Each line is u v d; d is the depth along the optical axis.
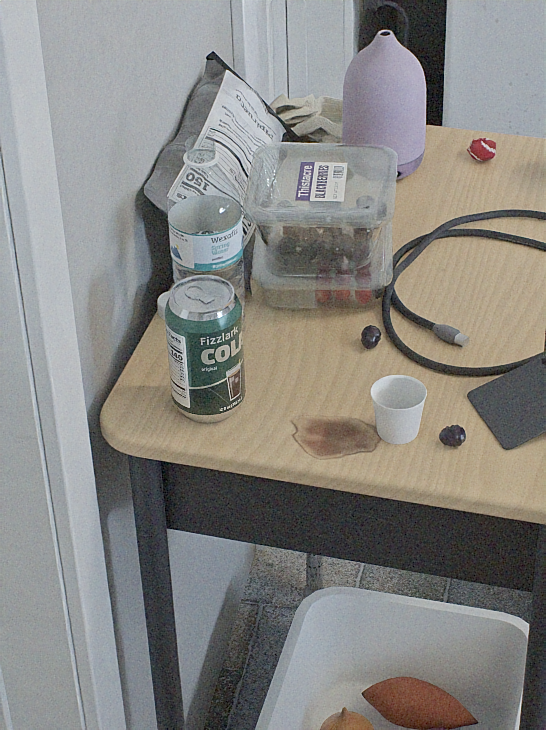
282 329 1.564
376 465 1.405
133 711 1.763
